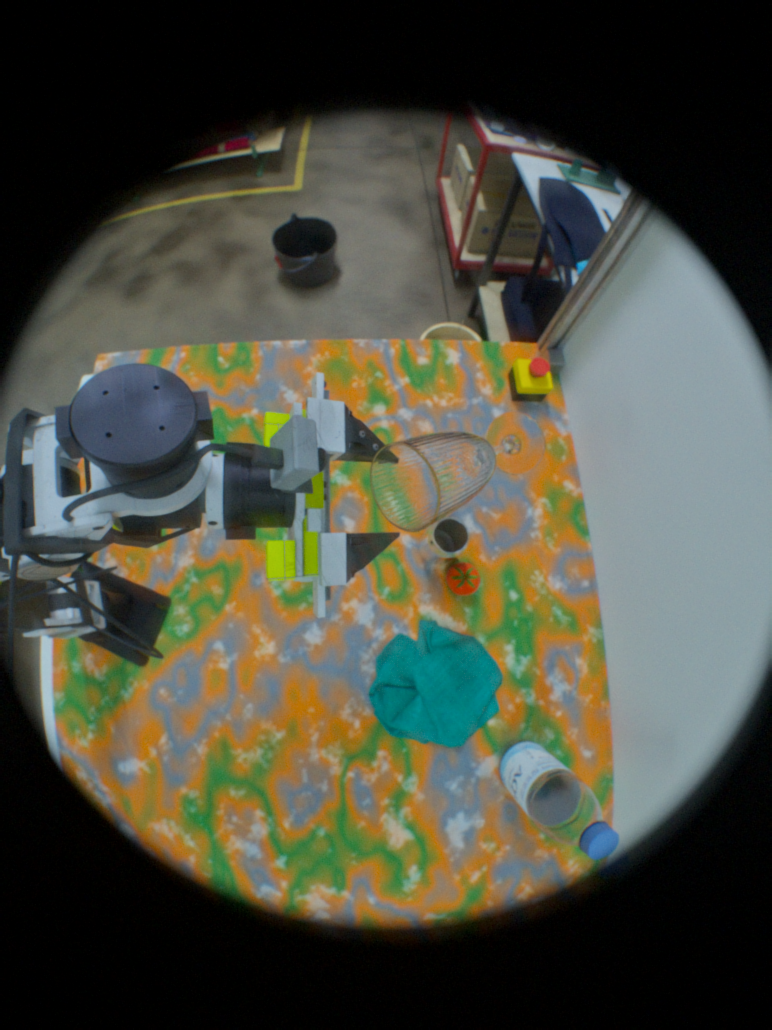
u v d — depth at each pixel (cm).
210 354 72.9
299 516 26.4
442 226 201.2
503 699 60.3
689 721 42.4
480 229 160.9
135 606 59.4
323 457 23.0
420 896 51.4
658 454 49.7
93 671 57.1
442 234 199.3
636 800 50.5
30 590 38.5
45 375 164.5
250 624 60.9
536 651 62.5
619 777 56.0
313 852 52.6
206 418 18.0
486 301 160.9
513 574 65.5
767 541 32.7
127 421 16.2
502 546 66.7
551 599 64.8
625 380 55.7
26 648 133.1
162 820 51.9
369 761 56.8
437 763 57.3
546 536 67.6
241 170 209.0
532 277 108.0
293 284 182.6
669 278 43.1
